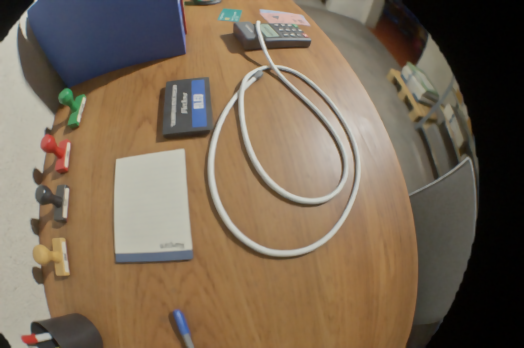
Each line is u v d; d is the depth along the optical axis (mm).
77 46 272
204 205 282
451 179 246
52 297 237
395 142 1146
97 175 298
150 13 260
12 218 209
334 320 228
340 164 297
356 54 1444
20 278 191
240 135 312
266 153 303
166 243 263
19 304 160
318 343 218
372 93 1281
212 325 235
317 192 285
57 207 266
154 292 249
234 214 278
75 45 267
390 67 1445
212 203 283
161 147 309
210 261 261
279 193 281
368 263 250
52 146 255
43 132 313
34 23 143
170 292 249
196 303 245
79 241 268
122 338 225
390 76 1312
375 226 266
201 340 228
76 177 298
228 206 281
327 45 394
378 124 322
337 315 230
